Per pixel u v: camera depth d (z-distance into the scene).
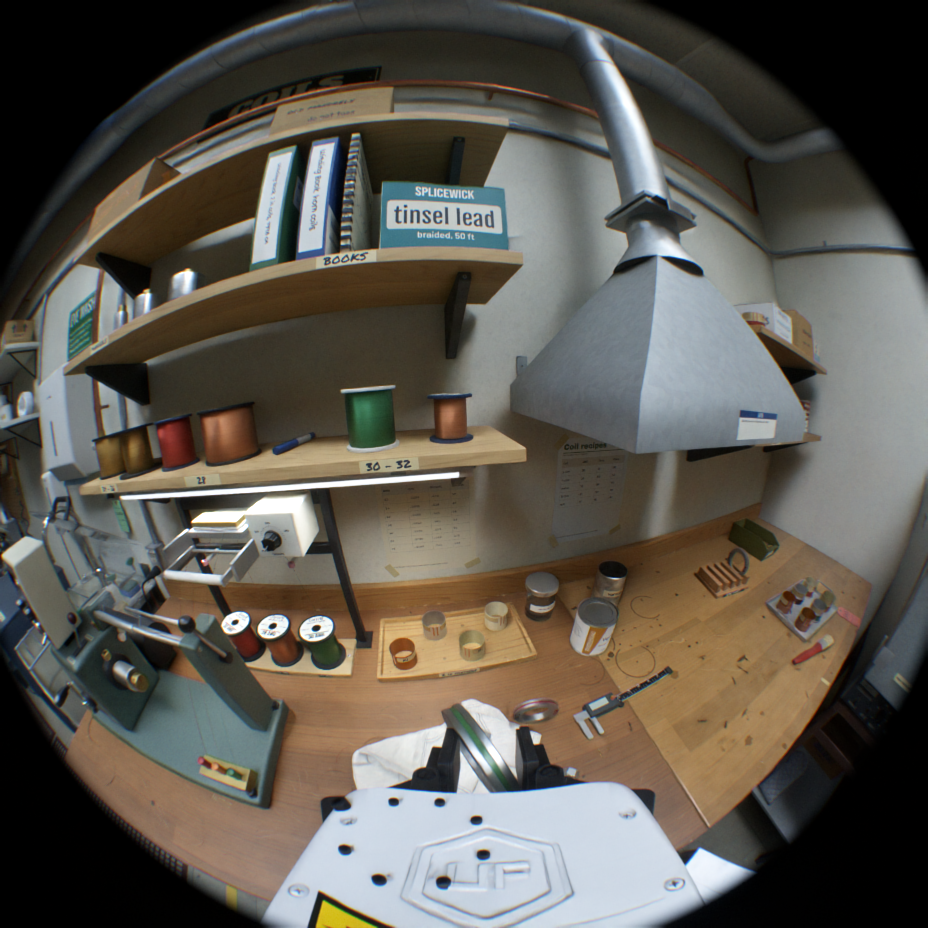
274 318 0.425
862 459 0.369
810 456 0.632
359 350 0.520
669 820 0.125
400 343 0.530
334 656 0.468
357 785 0.242
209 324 0.345
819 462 0.586
